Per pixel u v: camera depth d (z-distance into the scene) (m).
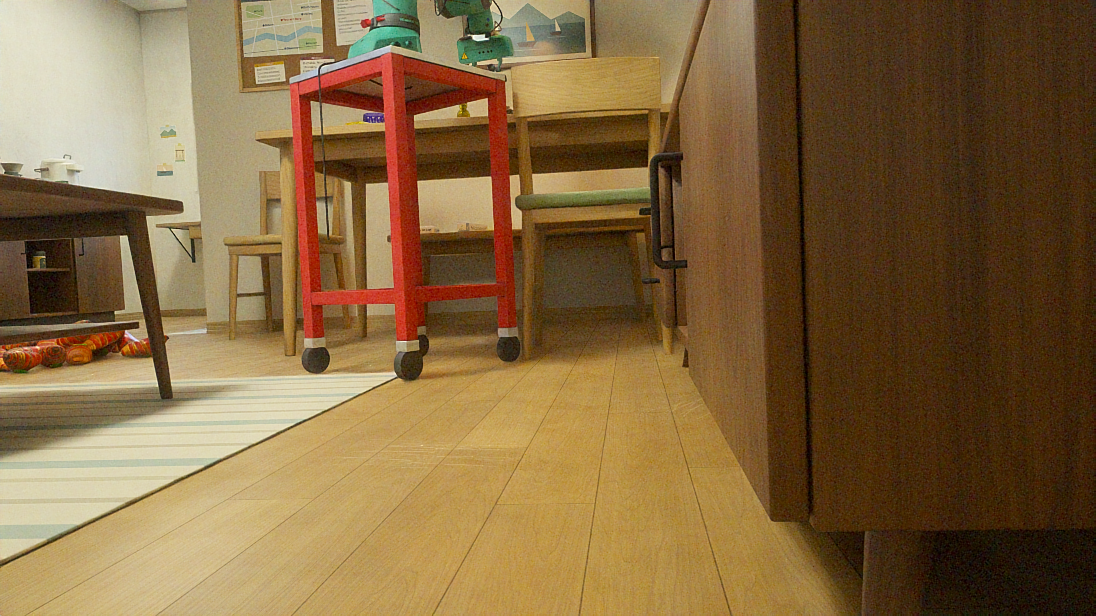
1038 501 0.337
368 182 3.105
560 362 1.977
